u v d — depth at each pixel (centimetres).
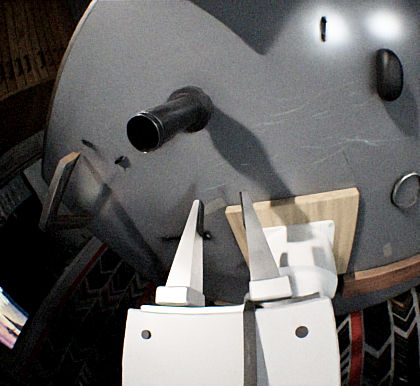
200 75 19.9
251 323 7.3
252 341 6.6
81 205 45.9
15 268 415.5
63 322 105.9
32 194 260.6
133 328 8.5
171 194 32.7
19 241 472.2
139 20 16.5
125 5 15.0
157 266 52.3
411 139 15.4
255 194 27.9
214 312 8.4
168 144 26.8
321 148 21.0
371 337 71.4
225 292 50.7
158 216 37.4
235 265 40.4
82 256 152.1
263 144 23.1
